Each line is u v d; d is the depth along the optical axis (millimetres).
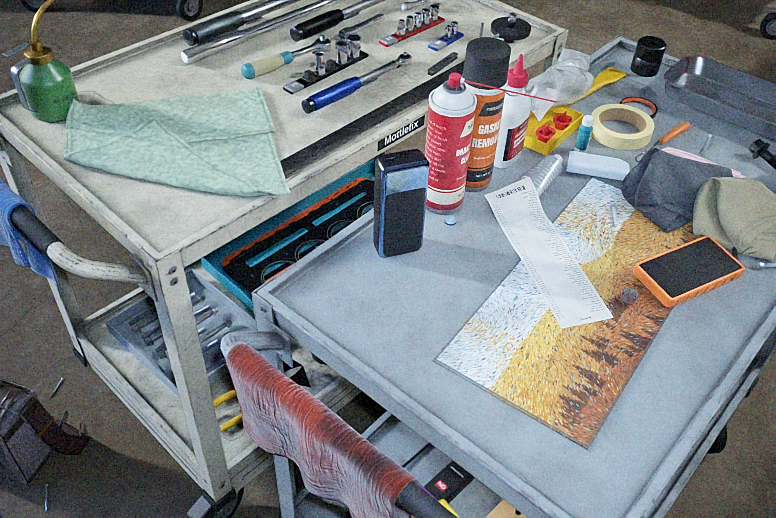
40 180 2524
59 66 1272
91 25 3291
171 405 1608
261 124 1307
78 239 2326
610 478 847
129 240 1097
